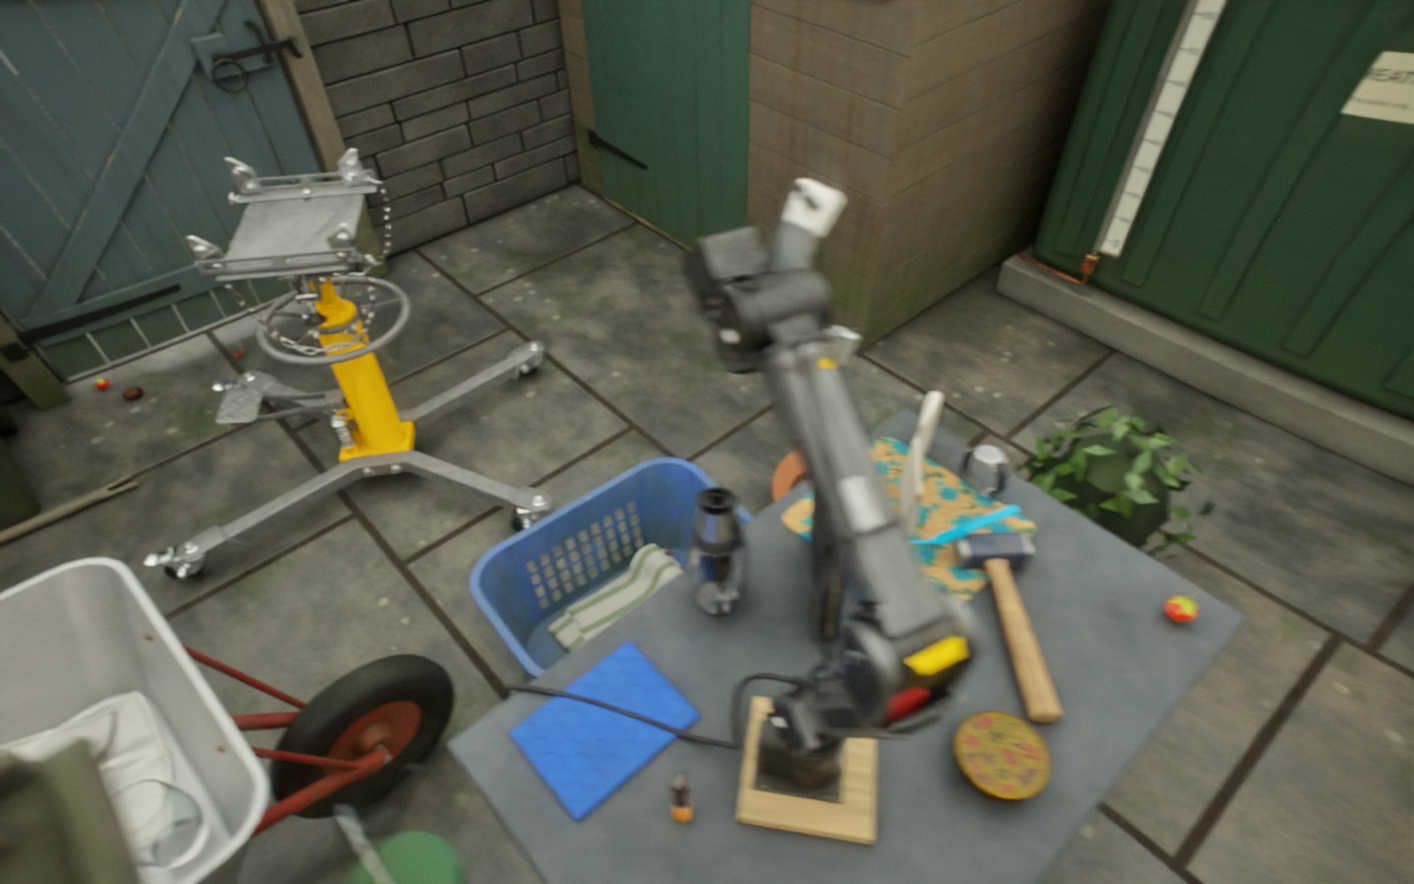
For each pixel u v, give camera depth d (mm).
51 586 1354
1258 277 2328
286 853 1645
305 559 2140
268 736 1811
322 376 2644
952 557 1181
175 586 2089
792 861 906
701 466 2350
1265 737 1790
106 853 456
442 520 2223
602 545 2009
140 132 2351
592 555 2134
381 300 2928
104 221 2404
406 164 2976
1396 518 2198
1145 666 1065
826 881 892
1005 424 2454
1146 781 1721
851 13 2106
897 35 2039
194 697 1232
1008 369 2629
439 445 2422
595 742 996
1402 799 1718
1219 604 1128
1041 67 2504
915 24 1997
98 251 2432
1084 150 2509
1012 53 2355
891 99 2139
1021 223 2991
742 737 1002
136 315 2579
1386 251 2106
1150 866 1612
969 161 2510
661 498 2051
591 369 2656
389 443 2269
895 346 2718
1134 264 2553
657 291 2955
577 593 2028
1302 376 2406
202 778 1338
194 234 2583
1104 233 2565
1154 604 1129
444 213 3180
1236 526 2180
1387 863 1641
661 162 3001
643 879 895
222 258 1697
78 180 2338
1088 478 1432
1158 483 1419
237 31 2391
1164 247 2474
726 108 2610
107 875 449
